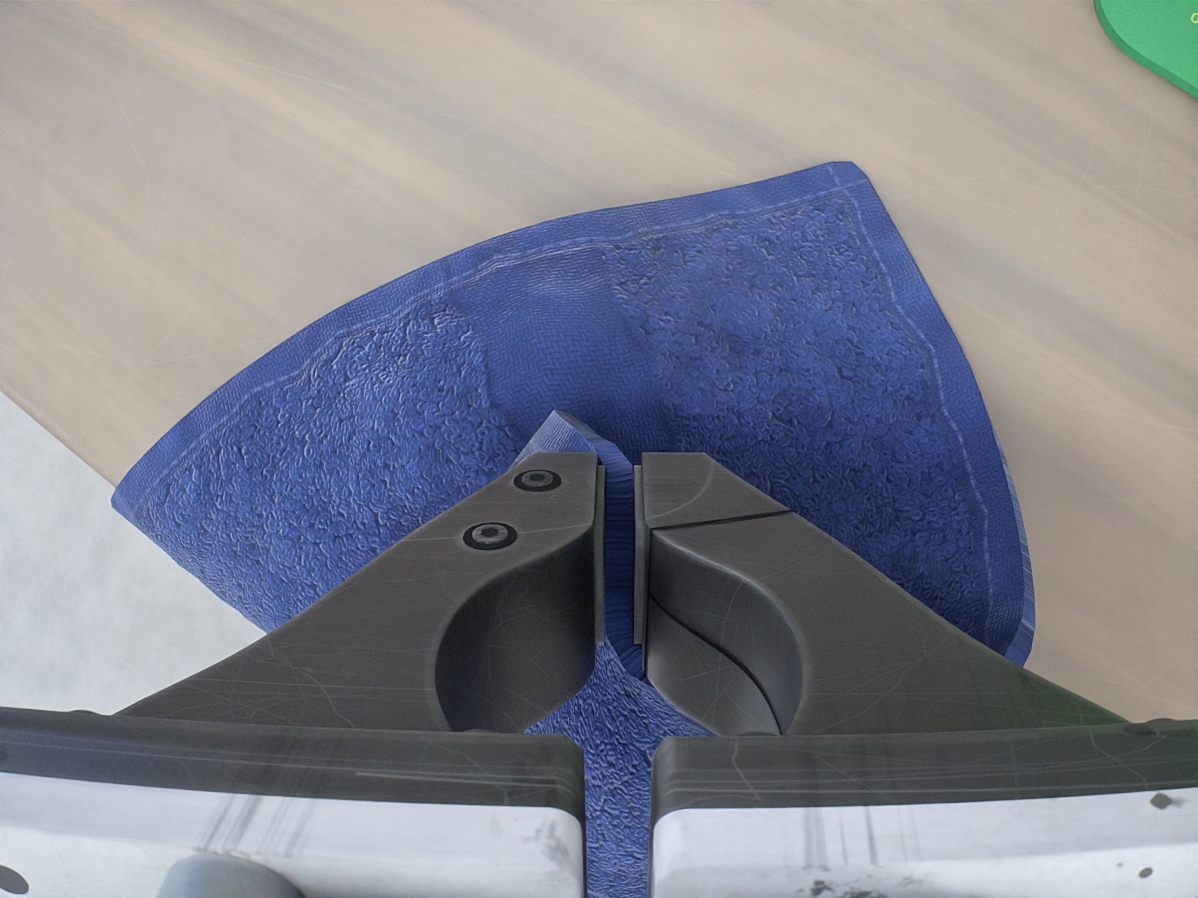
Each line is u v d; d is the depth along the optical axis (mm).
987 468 154
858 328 161
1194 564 158
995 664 76
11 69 204
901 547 160
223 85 195
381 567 93
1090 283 166
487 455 152
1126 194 167
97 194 196
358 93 190
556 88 184
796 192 169
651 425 152
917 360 160
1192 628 156
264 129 192
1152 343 163
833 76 177
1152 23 167
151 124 196
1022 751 54
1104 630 158
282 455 166
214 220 191
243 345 186
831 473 160
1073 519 162
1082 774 52
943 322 161
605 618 114
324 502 164
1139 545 159
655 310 153
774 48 180
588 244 157
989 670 76
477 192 184
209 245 190
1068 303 166
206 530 173
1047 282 167
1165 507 159
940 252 170
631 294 153
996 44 174
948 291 169
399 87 189
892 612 84
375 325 163
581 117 183
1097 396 164
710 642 98
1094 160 169
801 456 159
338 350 165
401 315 161
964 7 176
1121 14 168
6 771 52
